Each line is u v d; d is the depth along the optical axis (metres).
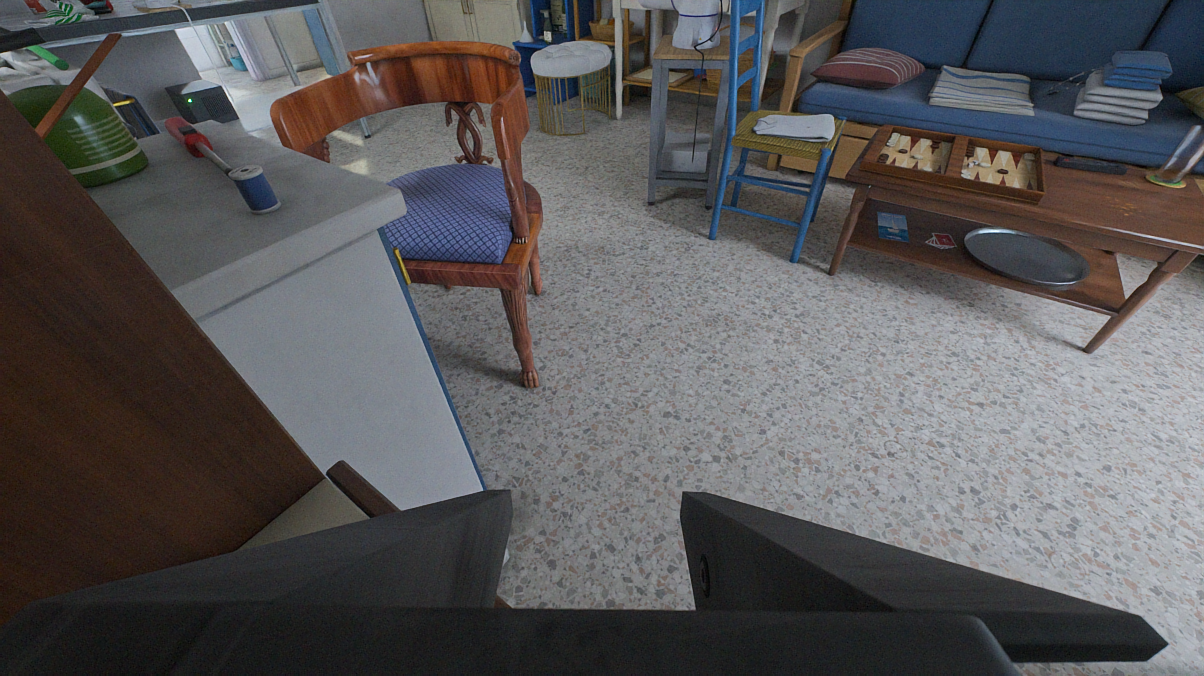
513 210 1.149
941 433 1.240
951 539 1.033
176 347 0.275
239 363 0.409
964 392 1.341
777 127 1.729
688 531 0.117
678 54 1.814
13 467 0.236
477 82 1.347
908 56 2.416
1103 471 1.143
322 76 4.480
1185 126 1.715
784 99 2.282
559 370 1.460
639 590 0.976
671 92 3.511
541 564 1.022
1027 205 1.311
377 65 1.290
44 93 0.456
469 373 1.463
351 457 0.553
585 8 3.422
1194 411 1.265
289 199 0.457
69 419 0.247
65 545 0.265
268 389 0.439
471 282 1.151
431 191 1.315
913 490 1.122
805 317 1.609
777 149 1.641
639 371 1.445
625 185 2.445
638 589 0.978
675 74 3.049
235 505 0.341
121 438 0.269
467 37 3.915
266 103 3.017
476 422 1.319
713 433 1.264
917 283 1.732
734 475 1.168
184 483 0.306
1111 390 1.328
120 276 0.243
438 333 1.611
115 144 0.496
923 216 1.789
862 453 1.203
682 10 1.834
